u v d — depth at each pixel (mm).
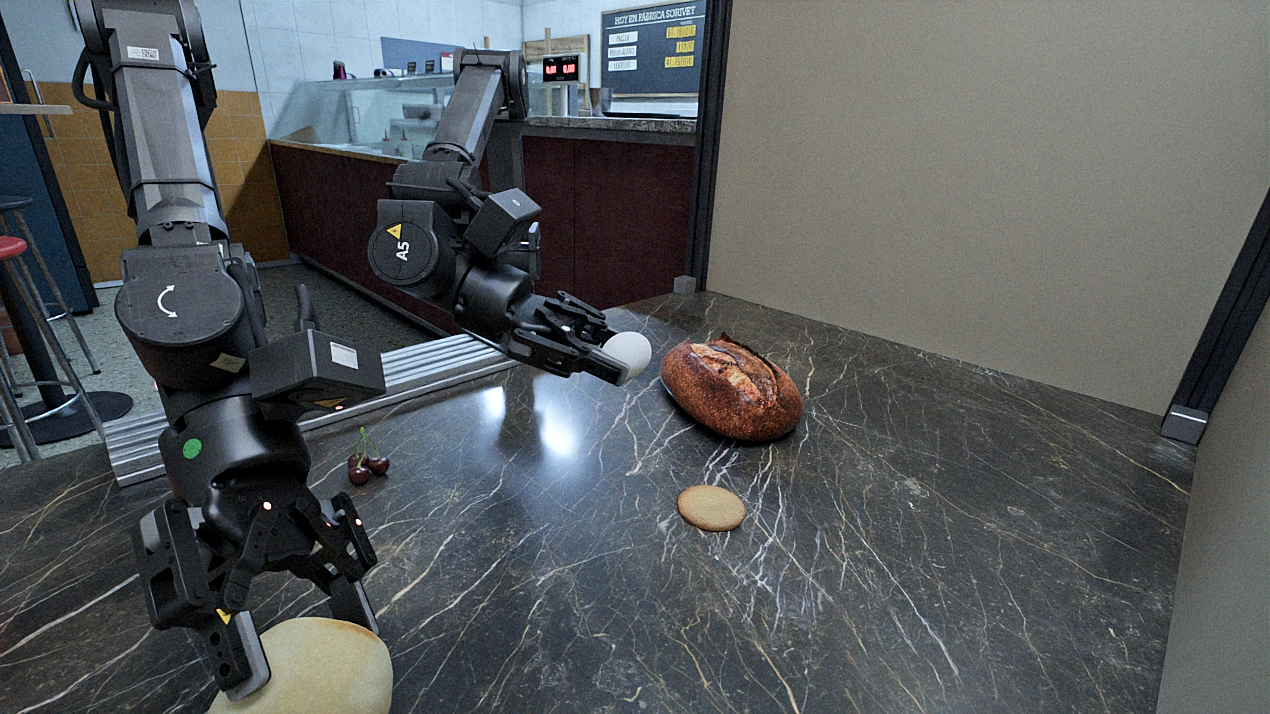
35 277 2951
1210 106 717
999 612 478
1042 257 881
